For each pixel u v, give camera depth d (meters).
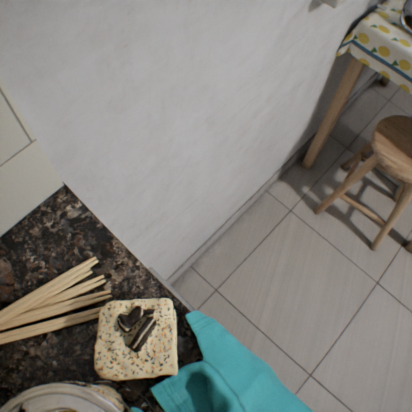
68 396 0.222
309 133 1.485
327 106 1.412
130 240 0.766
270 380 0.366
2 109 0.305
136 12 0.363
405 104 1.814
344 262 1.391
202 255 1.368
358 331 1.270
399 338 1.263
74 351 0.364
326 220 1.470
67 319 0.372
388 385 1.184
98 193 0.546
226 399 0.326
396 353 1.237
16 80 0.306
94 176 0.508
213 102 0.641
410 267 1.396
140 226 0.759
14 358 0.354
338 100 1.186
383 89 1.849
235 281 1.331
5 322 0.362
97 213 0.583
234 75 0.632
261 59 0.672
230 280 1.331
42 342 0.365
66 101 0.373
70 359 0.359
